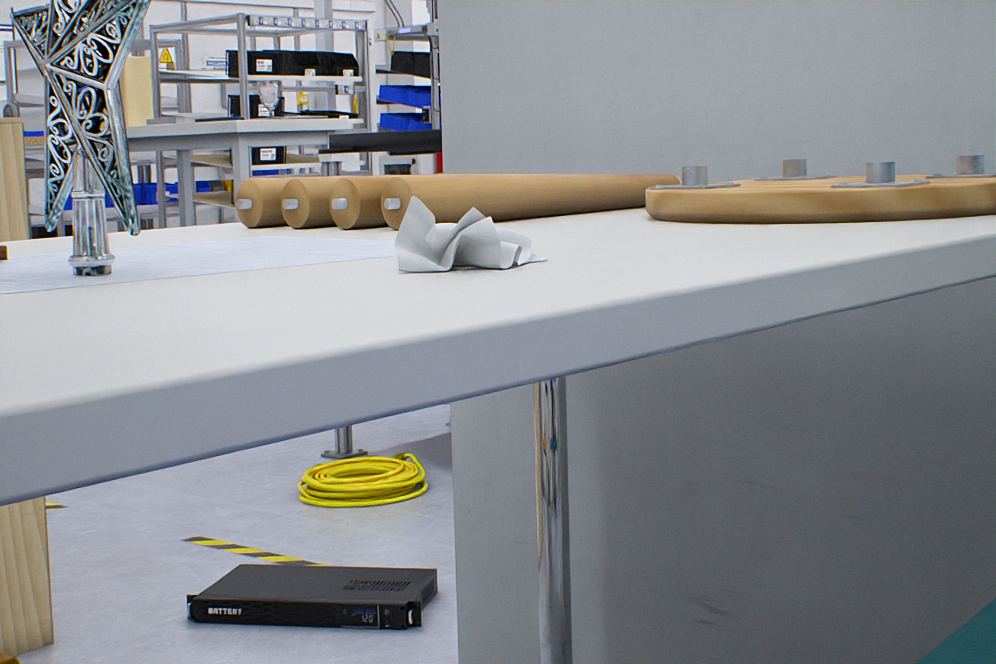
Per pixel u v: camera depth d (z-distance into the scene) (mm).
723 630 1868
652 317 670
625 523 1952
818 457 1759
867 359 1706
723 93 1796
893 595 1712
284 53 9640
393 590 2946
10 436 427
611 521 1966
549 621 1803
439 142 4222
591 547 1992
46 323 637
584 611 2010
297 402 510
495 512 2098
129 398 457
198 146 6041
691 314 694
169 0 15243
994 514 1625
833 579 1761
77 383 463
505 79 2014
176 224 15404
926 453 1670
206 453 481
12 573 2779
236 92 15855
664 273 762
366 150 4413
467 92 2060
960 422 1641
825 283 792
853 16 1678
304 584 3007
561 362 621
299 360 510
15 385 464
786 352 1773
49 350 546
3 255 1028
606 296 661
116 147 845
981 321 1614
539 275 778
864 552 1731
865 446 1718
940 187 1121
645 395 1912
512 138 2015
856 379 1717
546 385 1774
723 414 1838
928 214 1123
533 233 1138
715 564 1867
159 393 466
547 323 613
